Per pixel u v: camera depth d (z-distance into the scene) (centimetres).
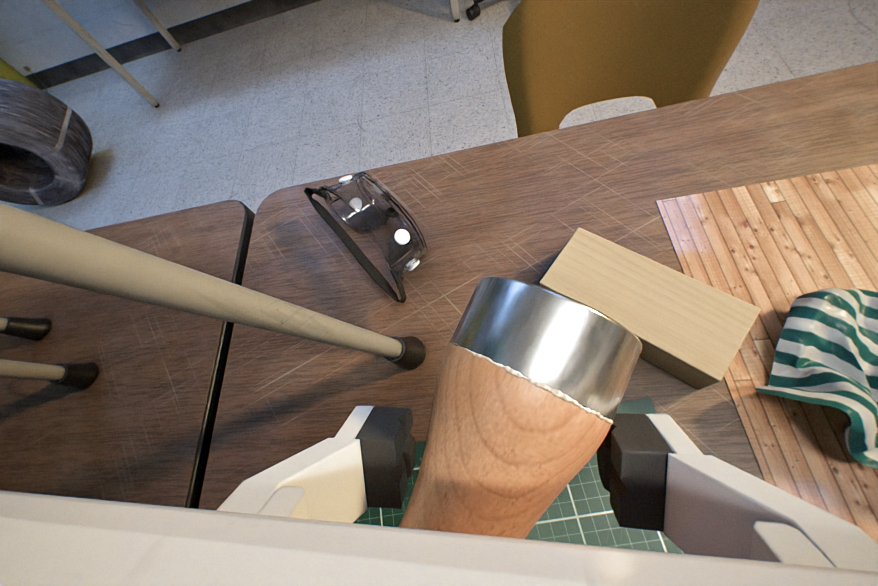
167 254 49.9
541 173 40.7
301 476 7.3
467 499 7.0
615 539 26.1
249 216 50.0
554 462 6.8
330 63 188.9
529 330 7.0
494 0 177.5
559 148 41.5
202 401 39.1
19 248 10.3
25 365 37.2
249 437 36.2
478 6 171.3
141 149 198.3
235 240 47.9
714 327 26.9
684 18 55.6
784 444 26.1
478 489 7.0
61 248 11.1
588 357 6.8
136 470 37.7
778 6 134.9
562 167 40.4
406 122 157.1
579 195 38.4
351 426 8.9
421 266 39.5
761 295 30.4
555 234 37.3
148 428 39.4
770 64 125.6
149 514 5.4
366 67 180.1
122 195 185.1
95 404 42.4
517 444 6.8
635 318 28.5
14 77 246.8
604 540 26.2
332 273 42.0
